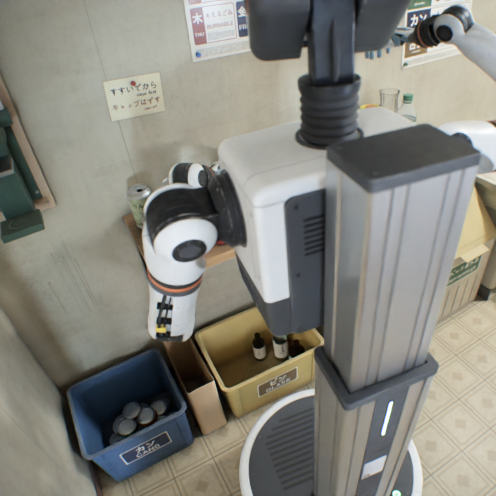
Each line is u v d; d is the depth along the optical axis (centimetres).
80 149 105.2
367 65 135.1
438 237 43.4
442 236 43.5
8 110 86.0
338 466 70.4
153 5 95.0
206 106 116.0
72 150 104.4
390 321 49.8
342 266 47.8
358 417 60.3
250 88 119.5
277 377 147.5
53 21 86.6
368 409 59.3
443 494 123.7
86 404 147.2
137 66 101.1
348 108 49.6
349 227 43.0
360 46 50.2
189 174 84.4
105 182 113.5
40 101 94.4
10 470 76.9
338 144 42.2
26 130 96.2
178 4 97.5
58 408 132.3
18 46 85.9
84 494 116.5
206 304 158.8
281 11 41.6
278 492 107.2
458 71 157.7
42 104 94.9
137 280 136.8
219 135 123.0
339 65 46.5
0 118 83.6
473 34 74.8
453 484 125.7
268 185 46.3
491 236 160.5
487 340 169.1
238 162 52.1
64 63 92.5
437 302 51.1
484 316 179.6
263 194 45.9
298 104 130.5
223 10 103.3
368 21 44.7
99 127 104.7
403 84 147.4
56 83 94.0
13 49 85.7
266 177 47.7
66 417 137.0
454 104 167.1
